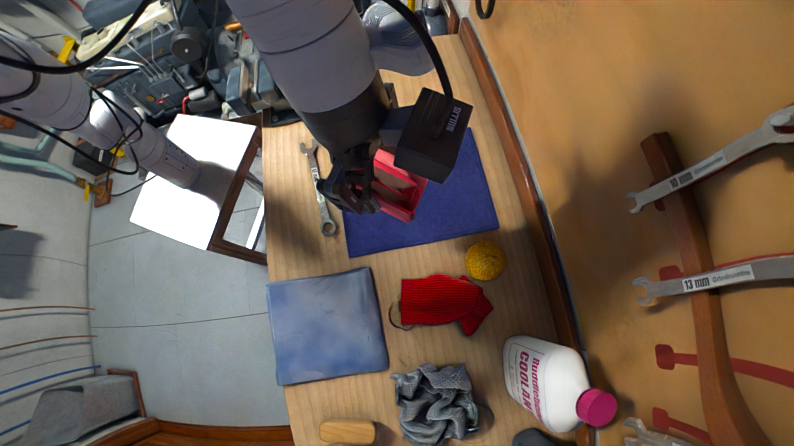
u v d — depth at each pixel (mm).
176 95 1213
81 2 909
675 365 223
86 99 282
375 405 456
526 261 524
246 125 731
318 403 456
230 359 1283
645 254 269
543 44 372
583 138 341
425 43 148
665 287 212
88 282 1363
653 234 254
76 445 806
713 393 154
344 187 247
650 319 266
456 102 228
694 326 185
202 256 1428
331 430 413
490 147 590
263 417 1207
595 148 323
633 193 240
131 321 1313
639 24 207
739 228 151
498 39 498
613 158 296
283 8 127
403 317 493
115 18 871
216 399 1222
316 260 526
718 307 168
